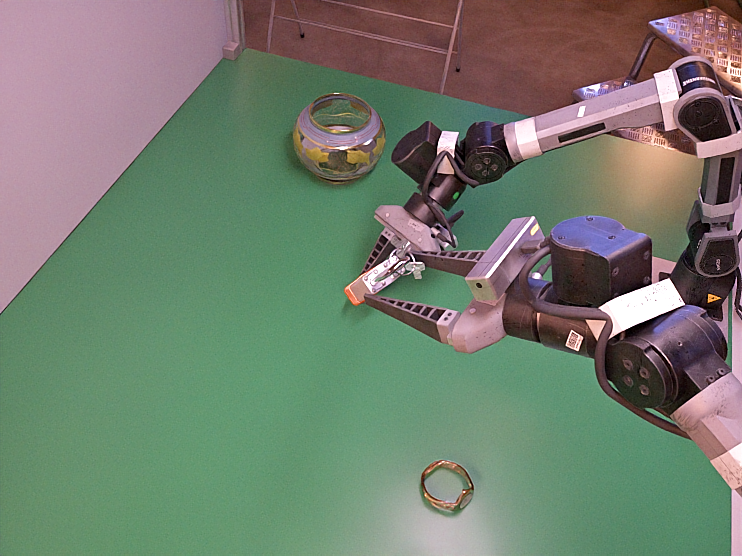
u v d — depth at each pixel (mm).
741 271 1282
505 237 641
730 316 1209
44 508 933
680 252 1300
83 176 1238
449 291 1210
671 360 527
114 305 1152
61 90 1121
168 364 1086
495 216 1334
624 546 943
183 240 1251
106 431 1008
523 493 983
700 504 987
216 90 1538
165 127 1448
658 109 928
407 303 700
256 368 1090
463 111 1539
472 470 1001
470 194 1369
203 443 1005
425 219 1062
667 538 953
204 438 1010
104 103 1238
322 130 1272
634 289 570
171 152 1400
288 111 1505
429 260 757
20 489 948
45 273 1187
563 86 3164
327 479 981
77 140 1194
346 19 3425
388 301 713
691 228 1136
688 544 950
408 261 716
